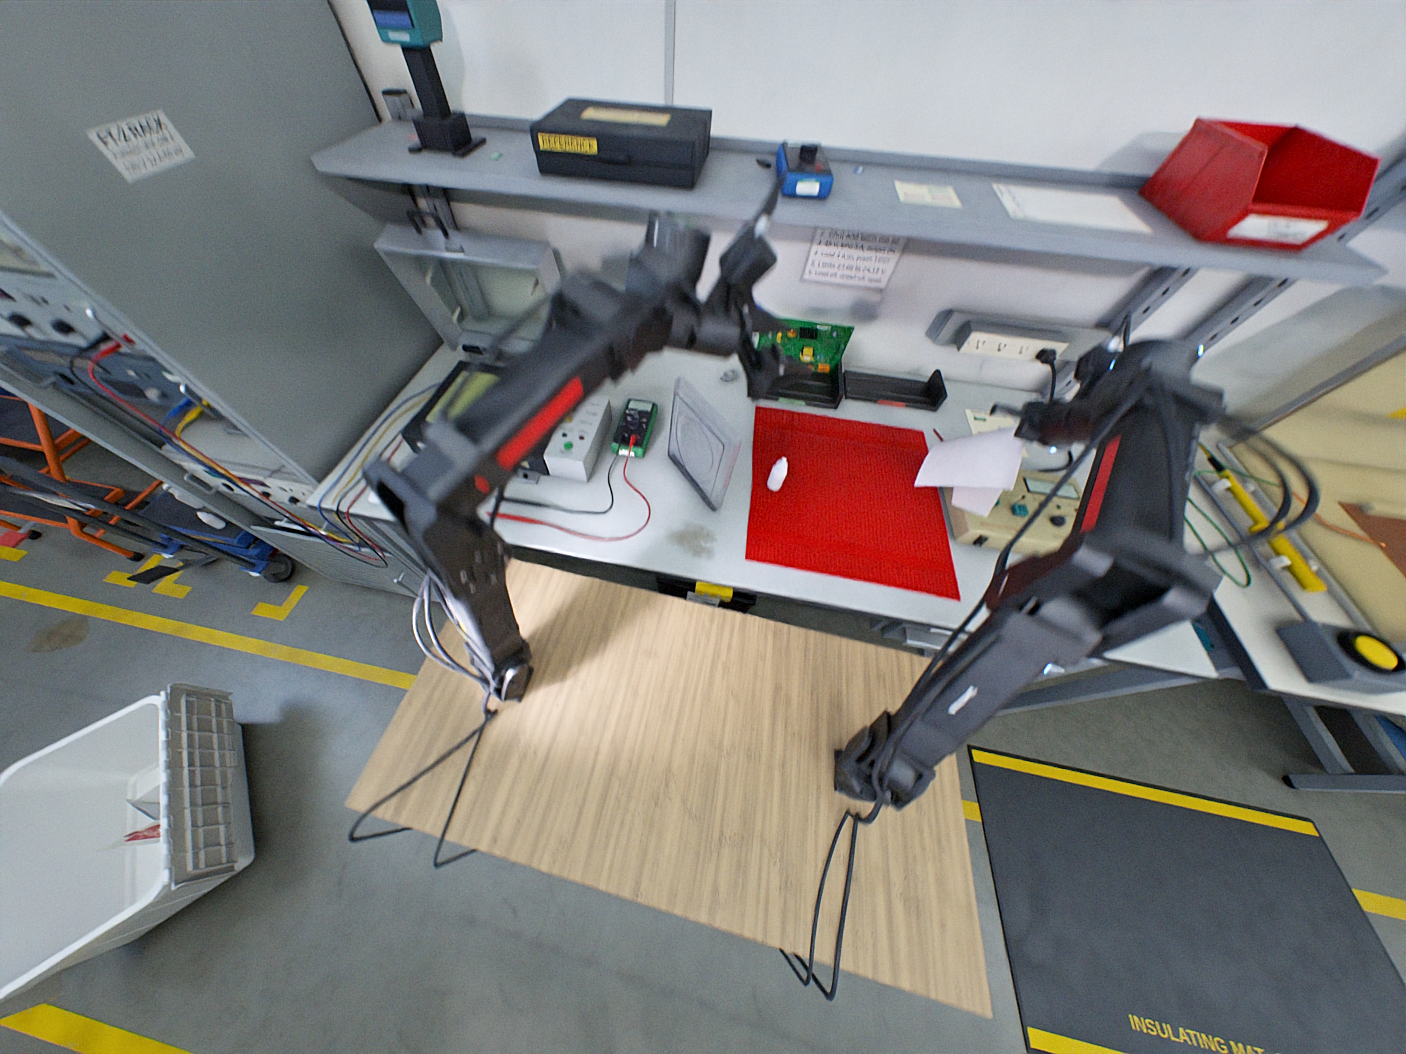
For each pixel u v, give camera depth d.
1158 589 0.317
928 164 0.756
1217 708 1.501
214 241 0.650
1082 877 1.218
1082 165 0.755
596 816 0.544
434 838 1.236
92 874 1.100
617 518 0.847
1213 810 1.320
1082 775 1.366
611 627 0.689
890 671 0.660
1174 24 0.613
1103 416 0.435
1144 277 0.875
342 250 0.857
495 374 1.008
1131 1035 1.045
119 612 1.602
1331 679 0.668
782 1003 1.065
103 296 0.547
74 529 1.537
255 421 0.752
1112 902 1.188
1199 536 0.852
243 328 0.709
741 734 0.603
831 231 0.913
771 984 1.083
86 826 1.141
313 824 1.248
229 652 1.527
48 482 1.030
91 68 0.506
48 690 1.440
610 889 0.504
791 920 0.492
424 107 0.709
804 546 0.816
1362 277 0.580
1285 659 0.714
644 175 0.668
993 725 1.450
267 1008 1.038
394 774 0.565
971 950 0.481
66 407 0.874
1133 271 0.870
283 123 0.714
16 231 0.480
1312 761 1.411
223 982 1.062
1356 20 0.582
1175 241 0.607
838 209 0.644
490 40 0.771
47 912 0.998
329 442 0.904
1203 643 1.333
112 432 0.947
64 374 0.801
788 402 1.061
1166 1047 1.035
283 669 1.498
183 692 1.211
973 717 0.422
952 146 0.767
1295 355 0.940
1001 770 1.369
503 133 0.823
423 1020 1.034
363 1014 1.037
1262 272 0.597
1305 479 0.337
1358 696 0.681
